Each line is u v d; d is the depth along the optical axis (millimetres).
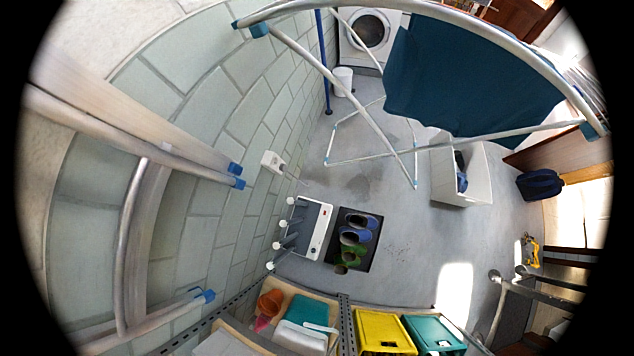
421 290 515
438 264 551
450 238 590
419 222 698
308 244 717
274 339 273
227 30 174
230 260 378
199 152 196
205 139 241
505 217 454
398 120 994
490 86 121
